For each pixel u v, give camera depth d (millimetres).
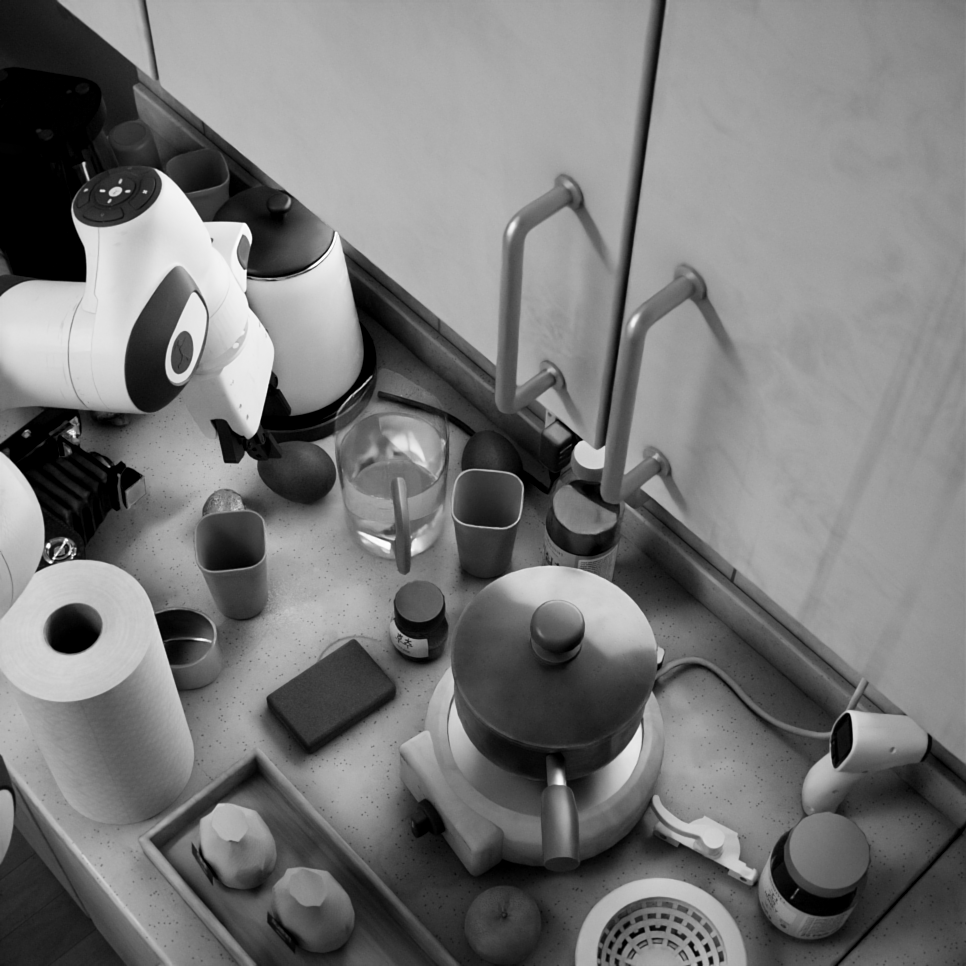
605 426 786
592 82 627
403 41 716
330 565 1478
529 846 1257
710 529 757
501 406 766
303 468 1474
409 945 1260
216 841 1260
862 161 536
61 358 1115
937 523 619
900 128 513
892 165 526
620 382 667
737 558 753
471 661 1189
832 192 557
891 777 1364
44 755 1256
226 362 1274
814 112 540
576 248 706
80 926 2124
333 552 1487
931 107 497
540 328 772
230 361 1276
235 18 829
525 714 1162
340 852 1289
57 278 1610
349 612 1449
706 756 1372
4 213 1545
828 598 711
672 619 1453
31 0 1914
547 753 1172
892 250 550
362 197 836
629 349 648
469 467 1491
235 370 1295
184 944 1261
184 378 1149
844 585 695
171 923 1271
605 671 1179
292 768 1356
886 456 620
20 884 2156
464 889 1296
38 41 1976
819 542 691
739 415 683
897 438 608
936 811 1345
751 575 752
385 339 1642
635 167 640
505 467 1483
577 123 651
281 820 1321
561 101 650
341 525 1505
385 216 829
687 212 629
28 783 1339
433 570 1478
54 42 1934
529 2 627
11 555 940
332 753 1365
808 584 718
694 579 1446
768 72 546
